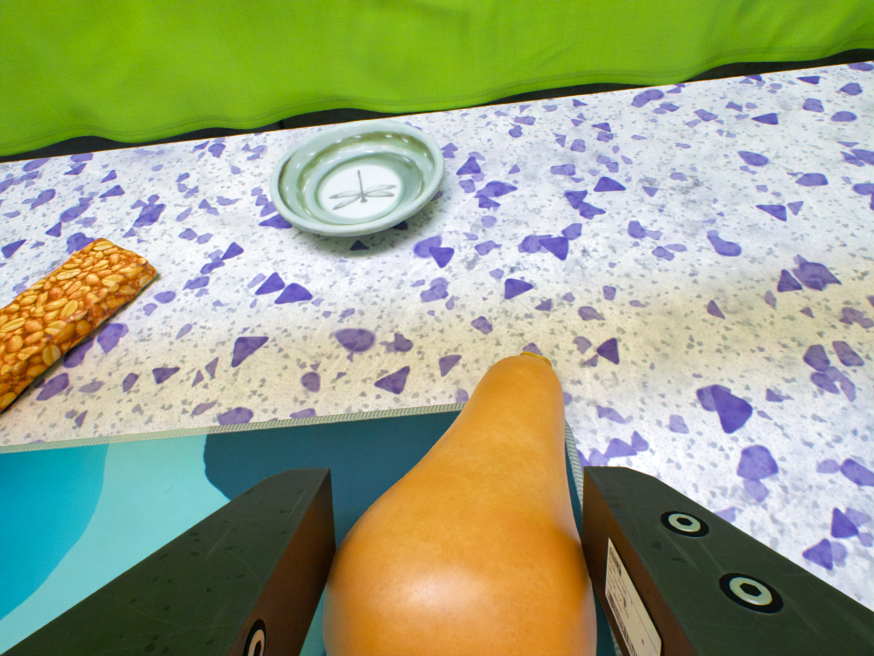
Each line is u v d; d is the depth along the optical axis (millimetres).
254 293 235
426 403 192
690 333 200
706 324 202
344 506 168
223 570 80
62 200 296
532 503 111
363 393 197
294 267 243
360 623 95
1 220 289
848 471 162
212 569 80
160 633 67
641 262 225
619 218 243
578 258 230
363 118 411
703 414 179
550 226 244
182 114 320
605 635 139
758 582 74
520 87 317
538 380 154
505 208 255
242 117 317
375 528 107
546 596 94
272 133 319
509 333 208
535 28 288
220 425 191
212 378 208
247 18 276
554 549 103
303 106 327
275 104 319
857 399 177
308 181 267
